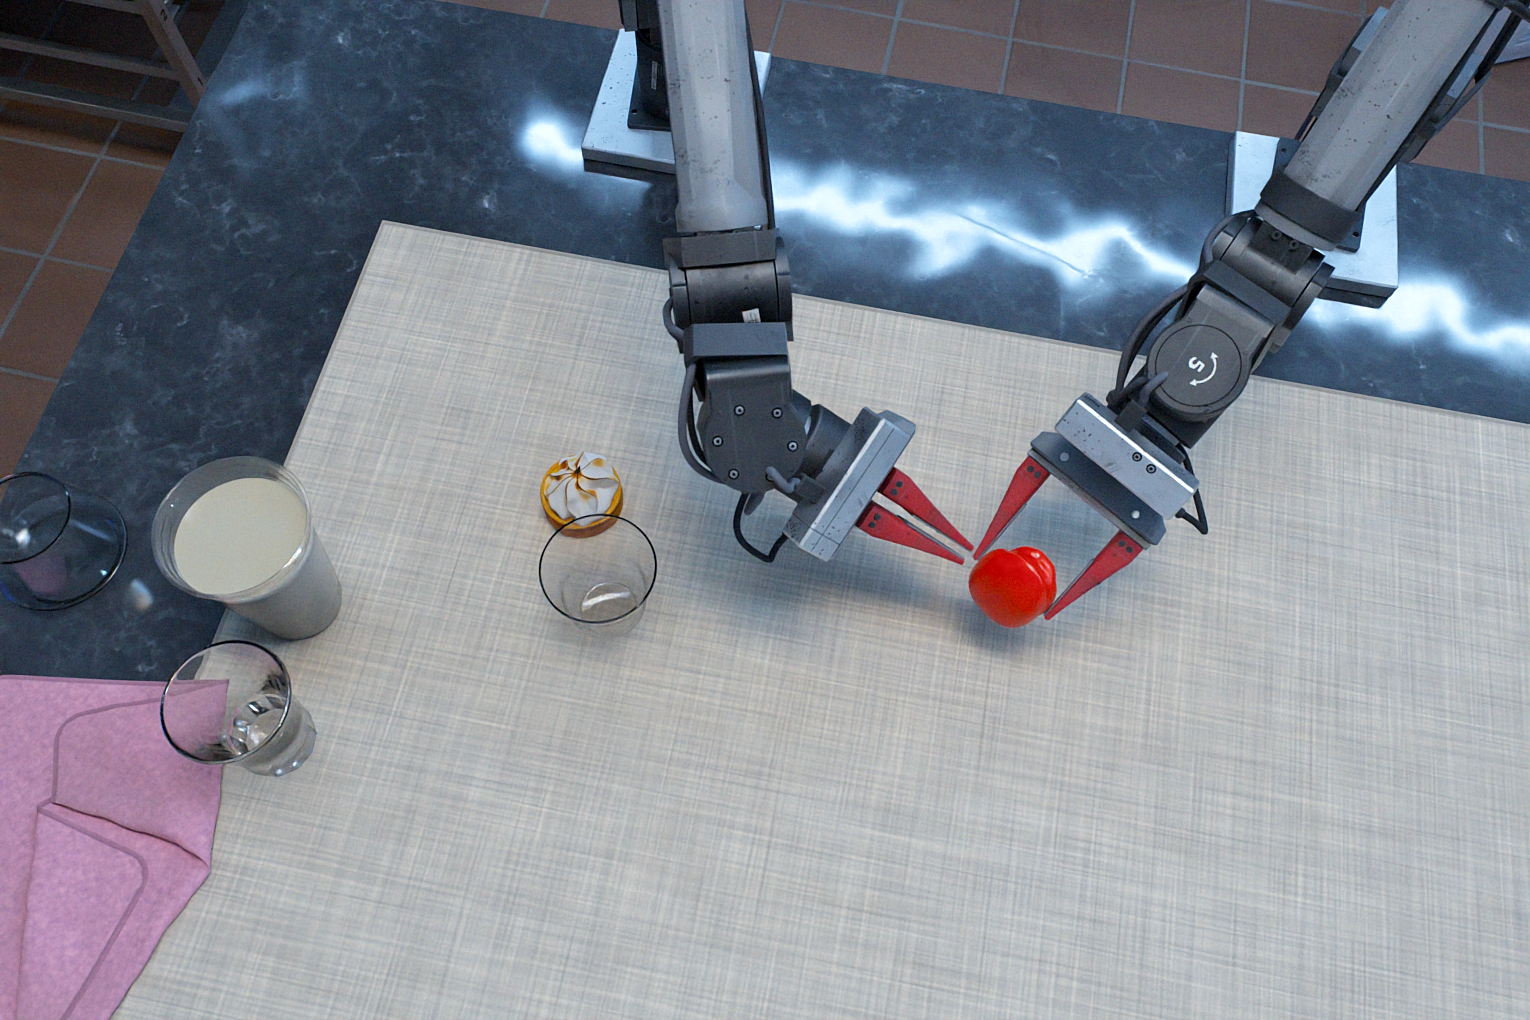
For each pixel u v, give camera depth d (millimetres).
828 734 869
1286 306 748
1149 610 913
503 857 830
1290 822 851
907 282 1030
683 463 955
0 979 792
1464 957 817
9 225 1991
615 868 829
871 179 1073
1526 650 906
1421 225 1065
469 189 1060
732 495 944
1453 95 871
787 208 1059
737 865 831
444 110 1095
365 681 878
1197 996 803
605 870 828
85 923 804
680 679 884
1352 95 724
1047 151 1090
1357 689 891
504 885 823
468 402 973
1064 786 858
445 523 930
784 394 692
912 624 904
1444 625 913
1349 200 745
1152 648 901
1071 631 905
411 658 886
